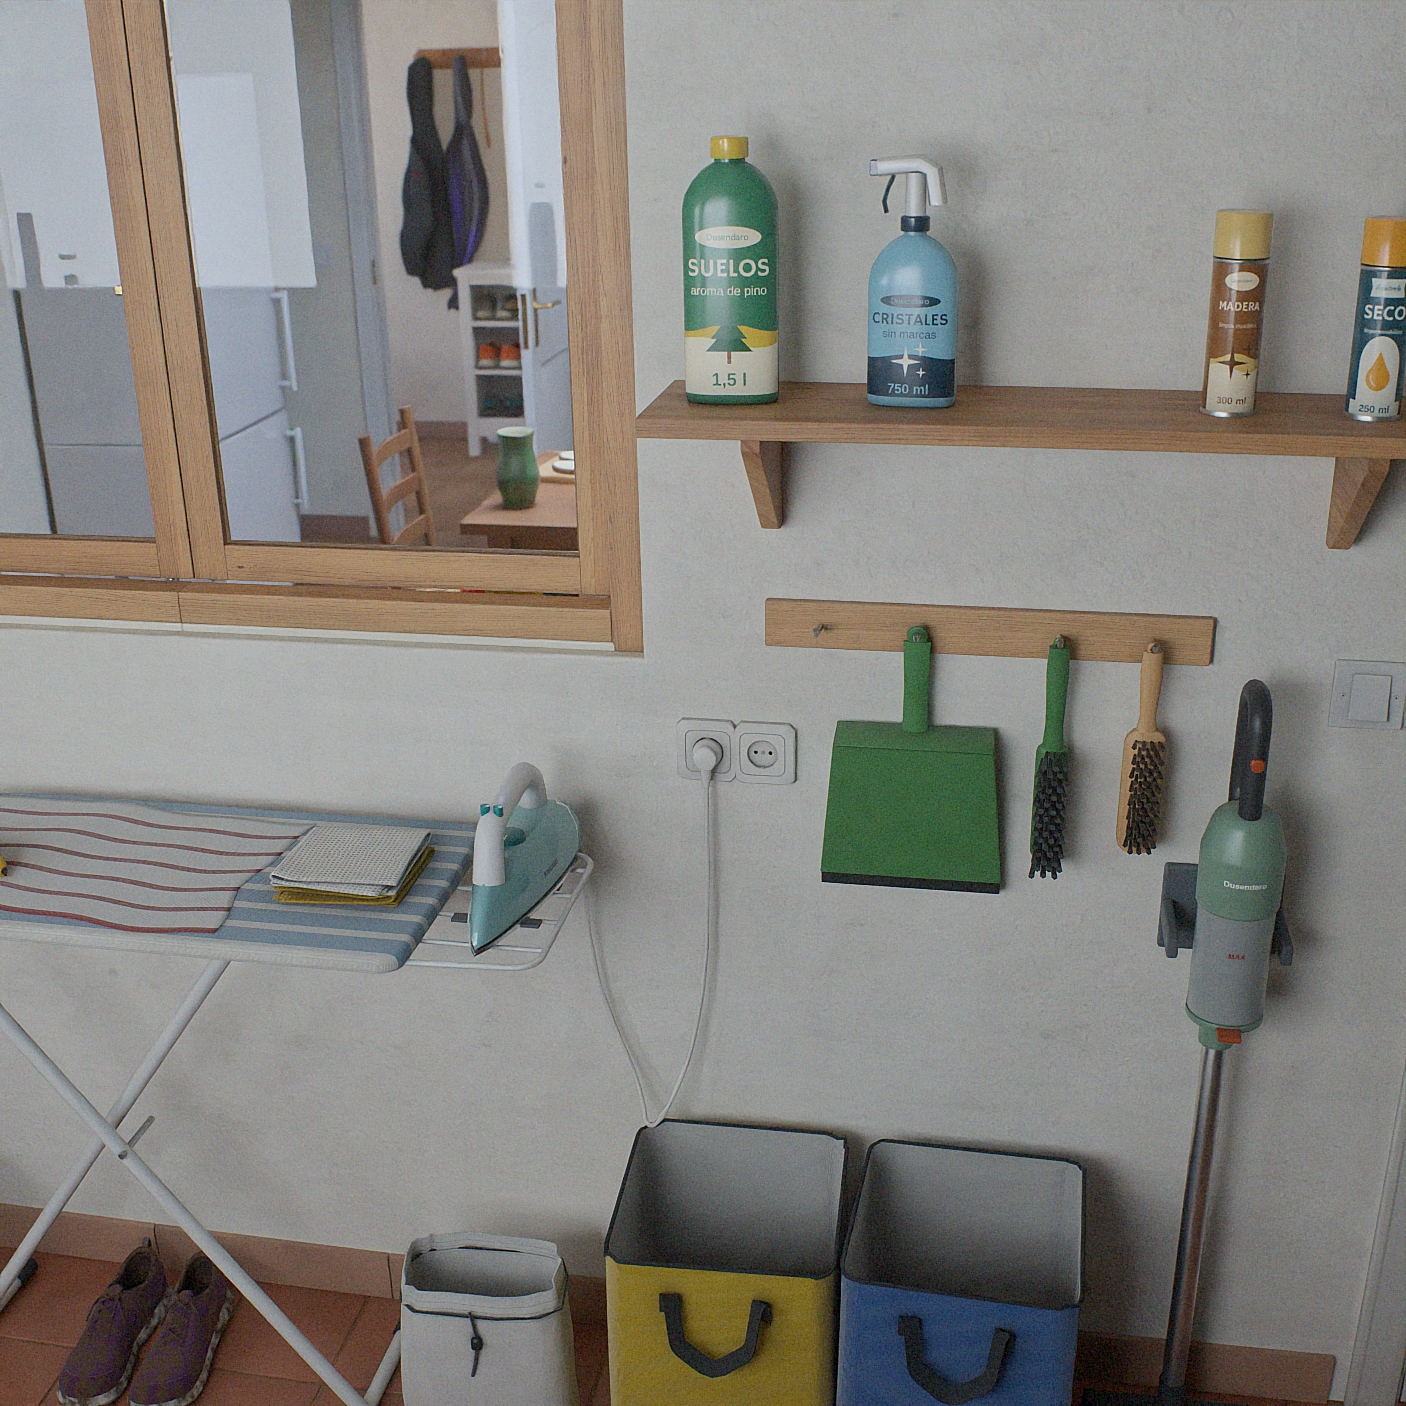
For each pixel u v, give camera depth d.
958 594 2.027
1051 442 1.720
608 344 2.012
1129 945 2.160
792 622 2.063
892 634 2.045
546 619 2.161
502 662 2.173
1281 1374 2.358
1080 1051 2.231
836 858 2.153
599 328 2.059
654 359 1.988
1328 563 1.931
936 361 1.789
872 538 2.021
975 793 2.060
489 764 2.233
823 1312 2.050
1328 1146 2.217
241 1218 2.620
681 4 1.833
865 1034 2.282
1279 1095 2.202
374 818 2.217
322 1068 2.476
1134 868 2.118
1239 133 1.778
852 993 2.262
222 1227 2.634
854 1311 2.037
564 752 2.205
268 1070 2.497
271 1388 2.436
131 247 2.130
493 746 2.221
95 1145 2.329
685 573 2.081
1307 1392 2.362
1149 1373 2.399
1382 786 2.019
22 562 2.332
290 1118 2.524
